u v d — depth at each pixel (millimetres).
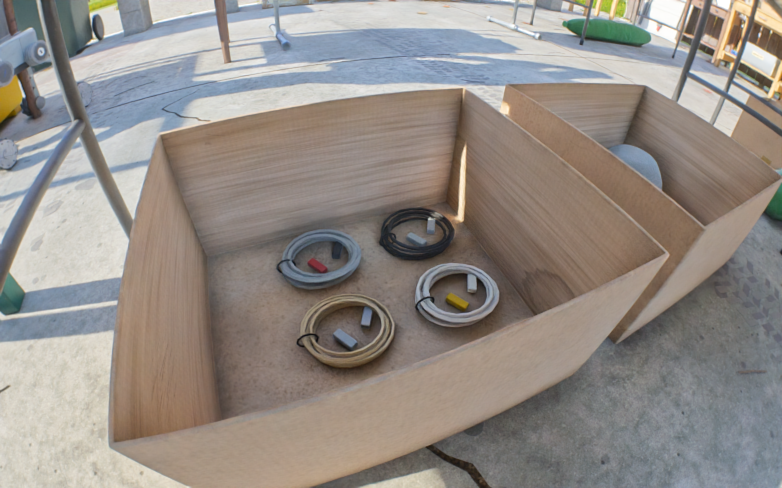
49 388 364
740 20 2849
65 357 406
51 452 300
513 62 1540
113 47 1947
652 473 343
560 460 368
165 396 251
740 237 532
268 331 476
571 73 1524
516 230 516
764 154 1037
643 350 480
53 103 1195
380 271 568
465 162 604
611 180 436
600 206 359
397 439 310
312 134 506
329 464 293
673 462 349
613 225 347
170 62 1466
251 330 474
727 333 496
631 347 484
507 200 519
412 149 594
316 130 504
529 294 519
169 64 1441
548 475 356
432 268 549
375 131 544
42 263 530
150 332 262
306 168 540
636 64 1981
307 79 1212
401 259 588
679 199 725
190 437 168
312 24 1984
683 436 374
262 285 533
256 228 575
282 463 248
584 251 396
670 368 454
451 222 661
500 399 358
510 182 502
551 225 442
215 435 176
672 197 743
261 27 1959
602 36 2373
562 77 1450
